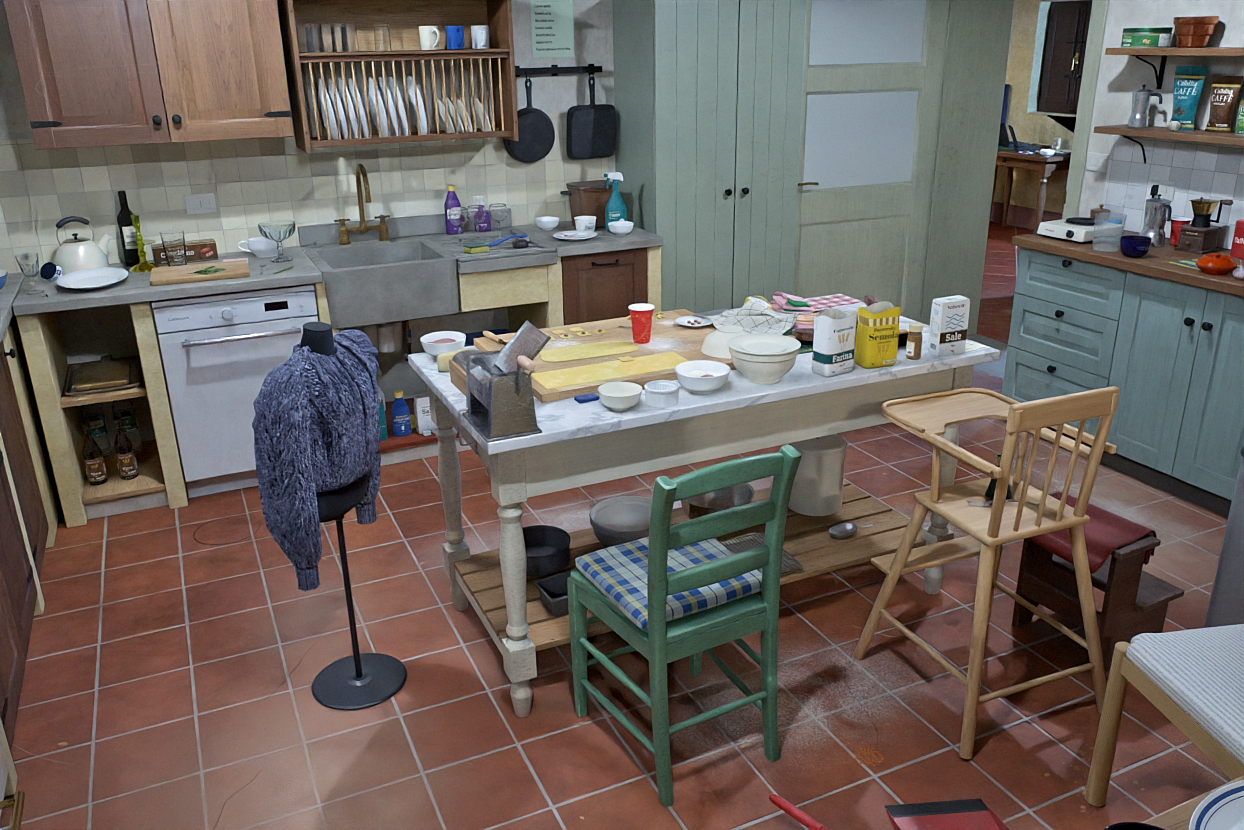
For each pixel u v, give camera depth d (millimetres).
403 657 3014
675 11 4393
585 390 2641
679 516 3441
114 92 3689
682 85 4519
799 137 4867
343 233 4449
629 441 2589
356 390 2537
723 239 4867
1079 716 2705
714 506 3449
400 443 4359
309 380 2430
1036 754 2565
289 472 2397
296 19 4153
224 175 4237
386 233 4530
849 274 5567
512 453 2445
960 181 5723
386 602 3312
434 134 4288
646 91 4548
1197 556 3515
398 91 4163
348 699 2808
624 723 2514
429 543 3697
